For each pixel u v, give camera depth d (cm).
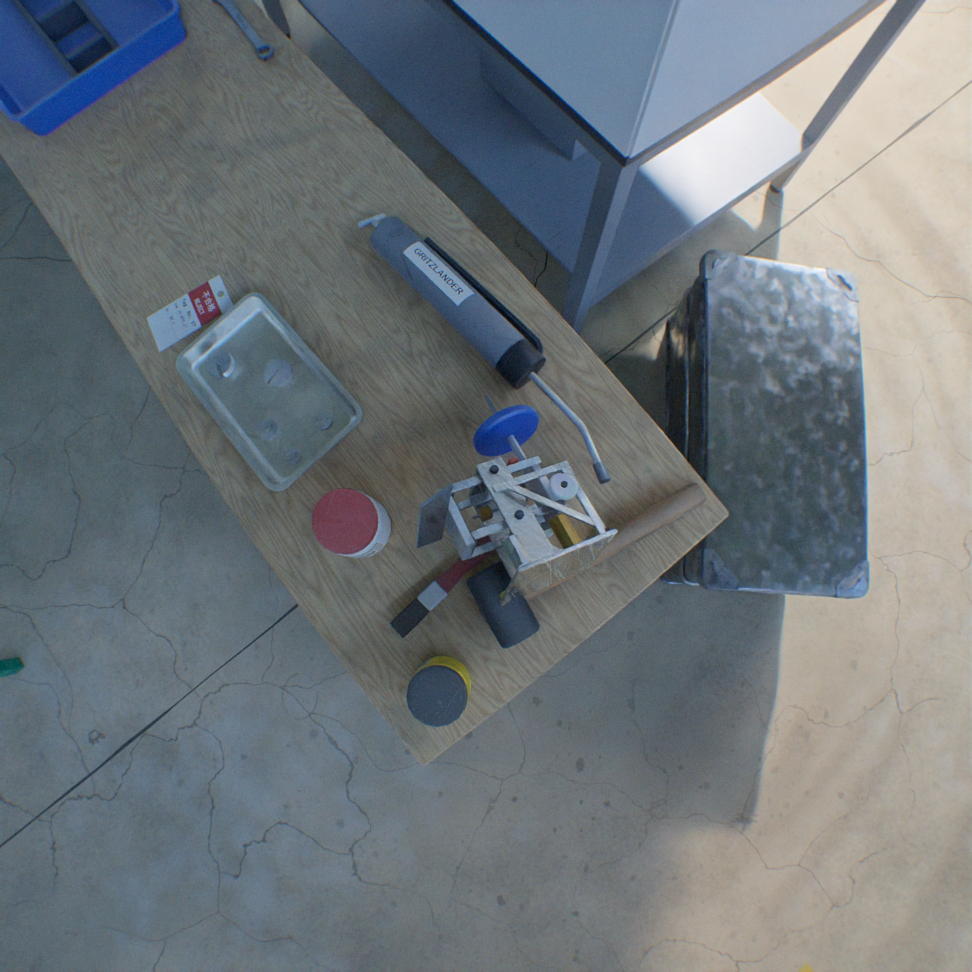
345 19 148.0
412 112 142.7
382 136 78.6
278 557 70.6
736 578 113.5
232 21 82.6
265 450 72.2
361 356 73.9
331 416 72.6
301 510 71.3
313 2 149.2
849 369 119.3
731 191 138.0
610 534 57.0
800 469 116.5
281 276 75.7
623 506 70.7
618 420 72.2
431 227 76.3
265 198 77.6
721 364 119.8
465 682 62.1
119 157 79.4
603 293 136.9
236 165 78.6
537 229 136.9
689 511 69.1
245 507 71.5
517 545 54.4
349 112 79.4
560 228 136.9
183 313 75.2
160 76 81.4
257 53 80.5
